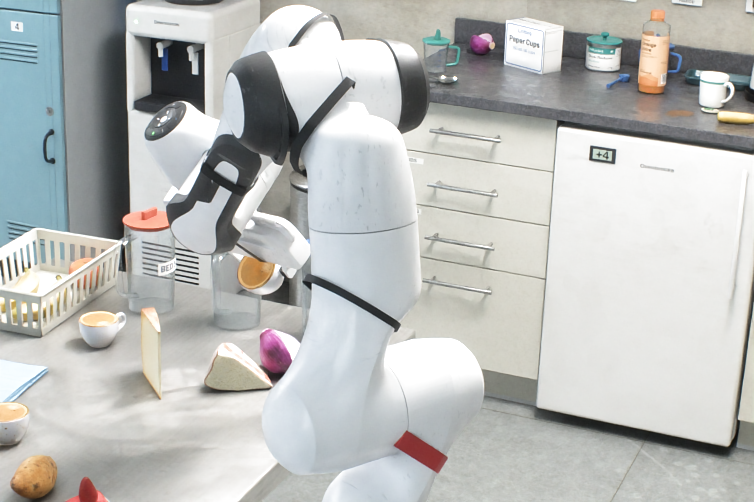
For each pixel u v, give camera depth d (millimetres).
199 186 1773
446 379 1528
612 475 3833
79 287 2563
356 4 4605
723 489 3777
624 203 3809
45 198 4749
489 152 3949
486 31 4444
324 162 1447
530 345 4080
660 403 3944
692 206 3739
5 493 1980
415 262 1483
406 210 1462
